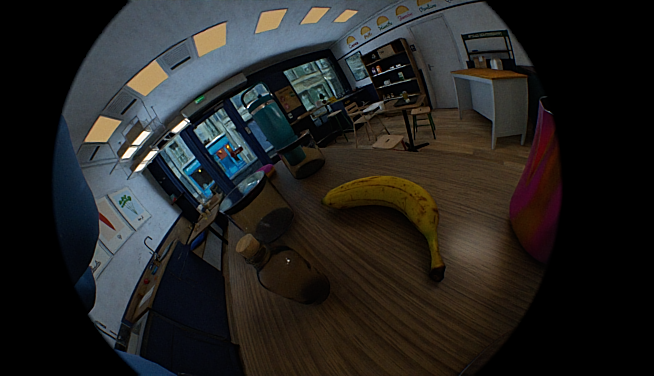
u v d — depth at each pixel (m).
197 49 0.930
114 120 0.625
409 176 0.179
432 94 2.137
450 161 0.147
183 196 2.466
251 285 0.167
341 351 0.064
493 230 0.058
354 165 0.284
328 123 3.812
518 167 0.452
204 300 0.965
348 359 0.056
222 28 0.858
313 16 1.370
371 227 0.155
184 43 0.702
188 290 0.892
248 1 0.642
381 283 0.100
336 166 0.321
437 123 1.880
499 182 0.074
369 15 1.636
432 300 0.062
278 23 1.276
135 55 0.349
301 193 0.306
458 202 0.105
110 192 0.795
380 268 0.112
